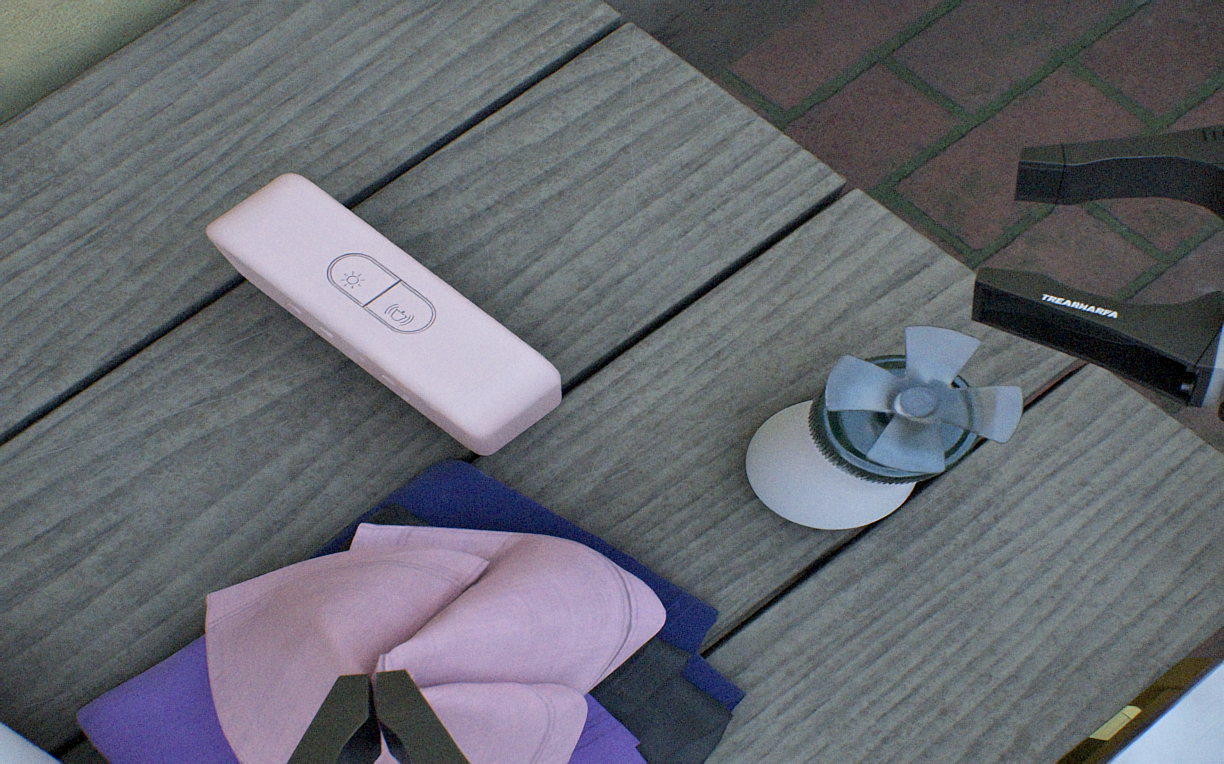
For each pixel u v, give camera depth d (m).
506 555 0.632
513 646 0.553
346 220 0.630
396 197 0.726
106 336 0.707
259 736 0.572
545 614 0.567
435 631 0.517
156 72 0.737
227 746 0.639
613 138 0.736
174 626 0.677
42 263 0.714
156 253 0.717
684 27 1.405
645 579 0.674
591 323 0.714
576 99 0.740
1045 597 0.691
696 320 0.716
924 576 0.691
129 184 0.724
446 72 0.741
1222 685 1.026
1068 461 0.705
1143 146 0.579
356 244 0.628
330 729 0.465
